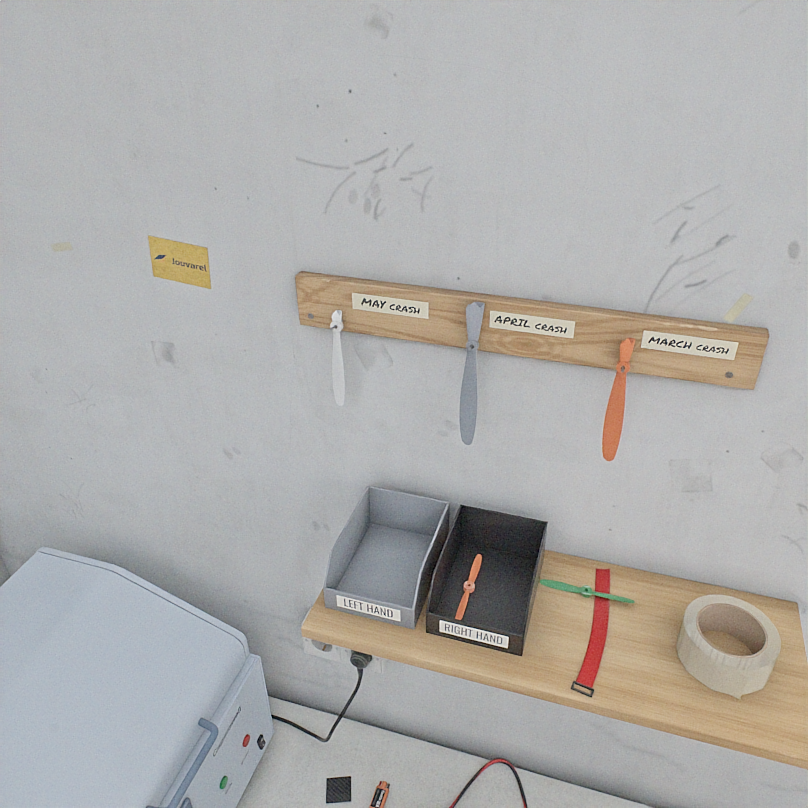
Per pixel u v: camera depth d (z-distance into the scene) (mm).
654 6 668
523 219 810
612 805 1266
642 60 694
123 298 1049
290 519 1189
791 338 789
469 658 897
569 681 868
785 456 863
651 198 757
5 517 1443
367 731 1387
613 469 947
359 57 772
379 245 881
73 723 1033
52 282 1075
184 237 961
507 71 735
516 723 1290
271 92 822
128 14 825
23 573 1221
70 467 1294
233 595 1347
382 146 815
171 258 985
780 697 848
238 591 1336
